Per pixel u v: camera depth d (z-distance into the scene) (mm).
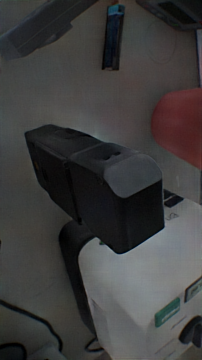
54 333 349
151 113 332
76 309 367
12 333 315
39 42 176
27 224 281
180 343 283
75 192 184
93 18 250
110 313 240
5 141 242
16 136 246
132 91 305
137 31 283
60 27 181
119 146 169
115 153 159
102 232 172
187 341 271
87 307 304
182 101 290
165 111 307
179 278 234
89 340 410
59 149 189
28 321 323
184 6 244
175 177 398
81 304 324
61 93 258
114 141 313
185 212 281
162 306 223
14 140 246
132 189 142
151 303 218
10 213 266
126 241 152
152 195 150
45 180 227
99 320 278
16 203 267
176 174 397
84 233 273
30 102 244
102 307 252
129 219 145
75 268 280
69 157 174
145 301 216
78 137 208
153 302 219
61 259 322
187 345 300
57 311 347
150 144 347
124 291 216
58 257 319
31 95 242
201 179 434
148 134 340
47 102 253
